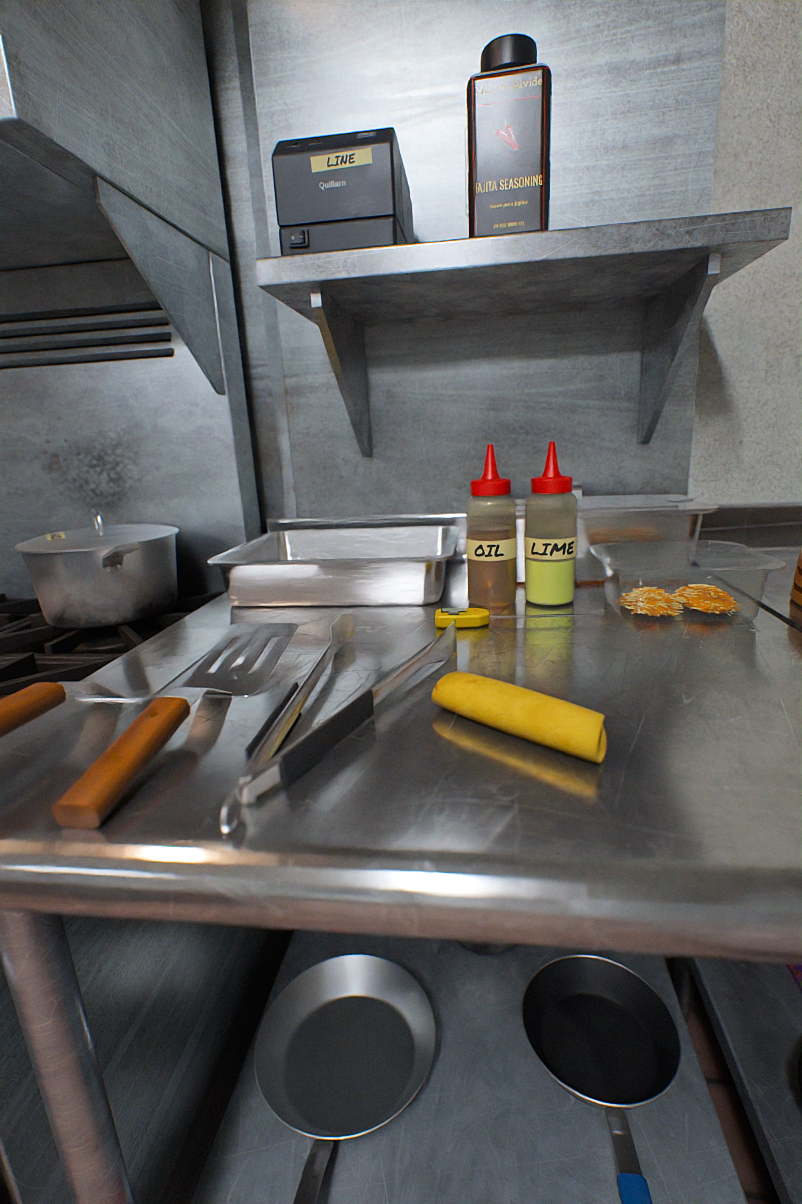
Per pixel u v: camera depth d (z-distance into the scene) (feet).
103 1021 1.908
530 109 2.016
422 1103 2.553
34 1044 1.400
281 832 1.039
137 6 2.173
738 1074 2.636
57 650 2.408
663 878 0.900
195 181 2.598
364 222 2.169
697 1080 2.589
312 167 2.139
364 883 0.945
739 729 1.310
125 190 2.086
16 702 1.290
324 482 3.330
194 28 2.607
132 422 3.005
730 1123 3.120
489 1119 2.481
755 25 2.545
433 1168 2.324
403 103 2.782
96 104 1.933
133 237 2.151
